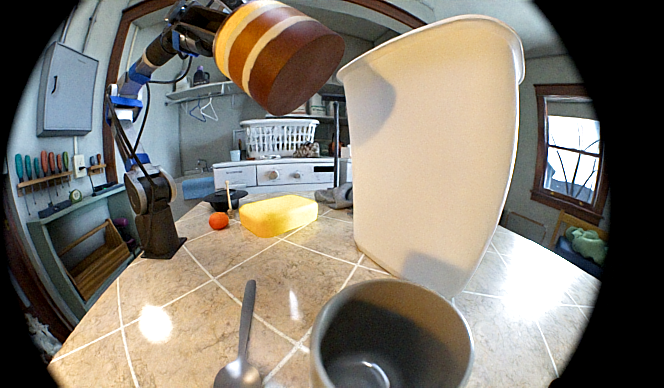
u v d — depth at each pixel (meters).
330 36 0.073
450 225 0.136
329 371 0.101
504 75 0.051
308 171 0.900
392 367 0.093
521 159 0.928
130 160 0.209
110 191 0.478
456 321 0.053
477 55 0.059
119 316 0.108
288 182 0.895
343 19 1.104
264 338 0.142
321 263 0.274
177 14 0.069
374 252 0.259
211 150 1.543
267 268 0.260
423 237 0.170
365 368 0.101
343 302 0.086
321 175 0.921
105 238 0.550
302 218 0.412
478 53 0.058
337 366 0.106
